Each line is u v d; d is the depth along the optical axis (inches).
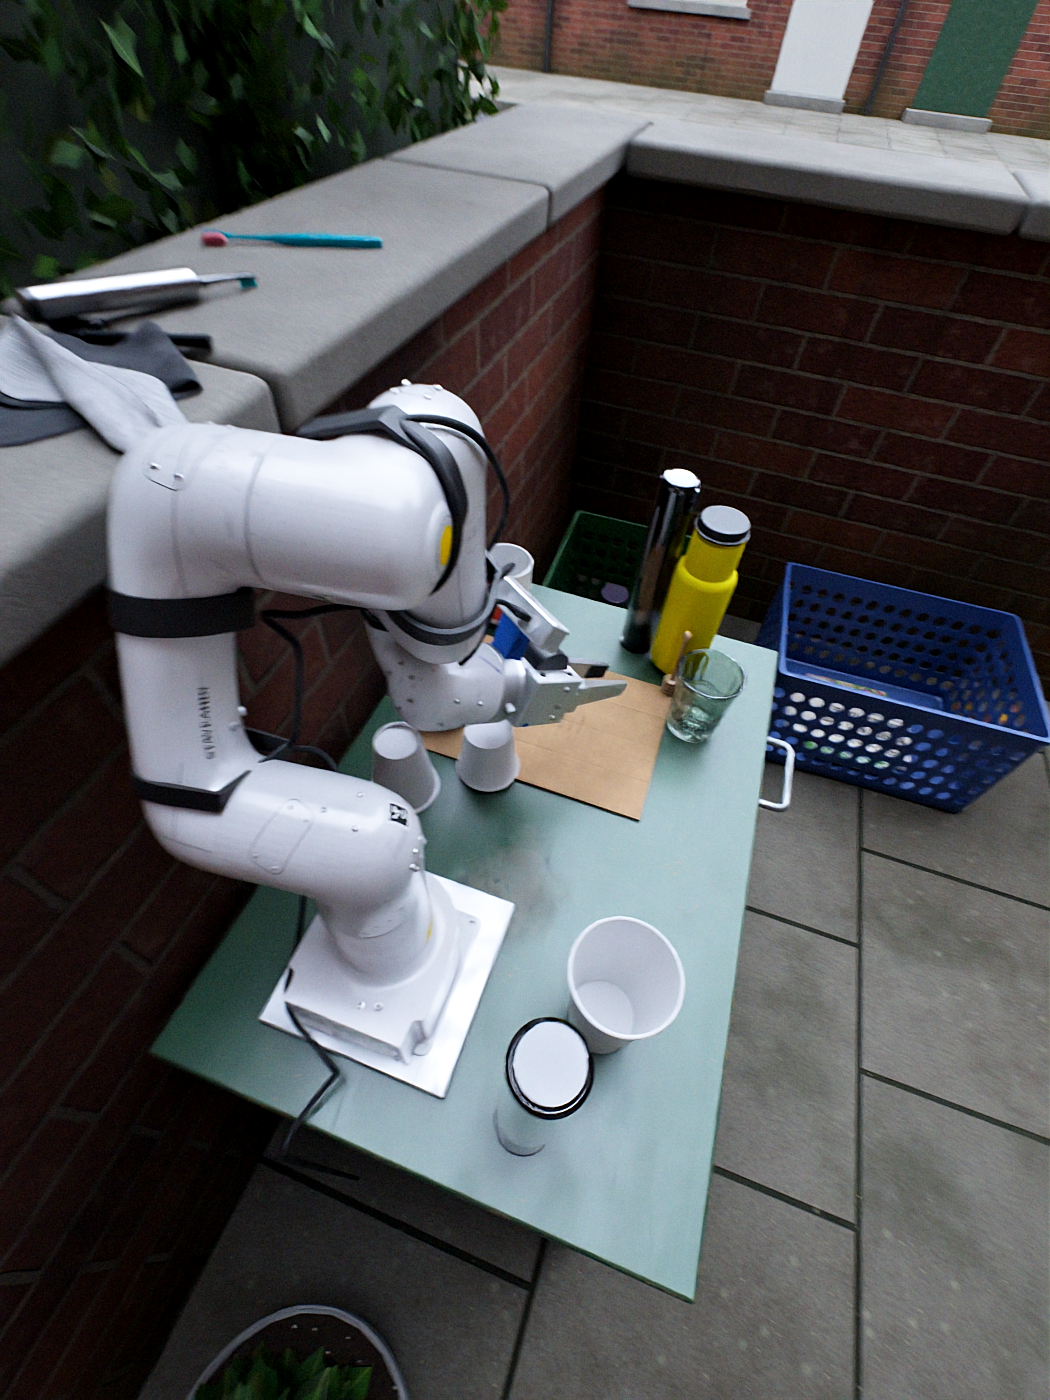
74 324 18.66
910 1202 38.48
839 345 49.74
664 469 62.04
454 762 29.69
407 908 17.14
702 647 31.91
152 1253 28.83
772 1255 36.50
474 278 28.48
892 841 54.49
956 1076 43.08
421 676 20.25
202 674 14.29
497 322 35.03
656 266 50.02
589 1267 35.68
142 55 28.54
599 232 49.07
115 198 26.72
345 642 29.12
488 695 21.63
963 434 51.31
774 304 49.22
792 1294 35.48
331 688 29.14
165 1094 25.84
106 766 17.71
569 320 48.38
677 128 47.85
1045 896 52.07
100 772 17.57
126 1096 23.29
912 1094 42.22
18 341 16.67
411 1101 20.98
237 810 14.82
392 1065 21.25
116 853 19.09
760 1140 40.04
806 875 51.95
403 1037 19.19
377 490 11.41
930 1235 37.53
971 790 55.84
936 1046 44.22
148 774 14.30
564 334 48.21
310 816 14.77
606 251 50.41
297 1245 35.50
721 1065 22.24
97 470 14.39
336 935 17.76
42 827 16.28
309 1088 21.04
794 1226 37.40
